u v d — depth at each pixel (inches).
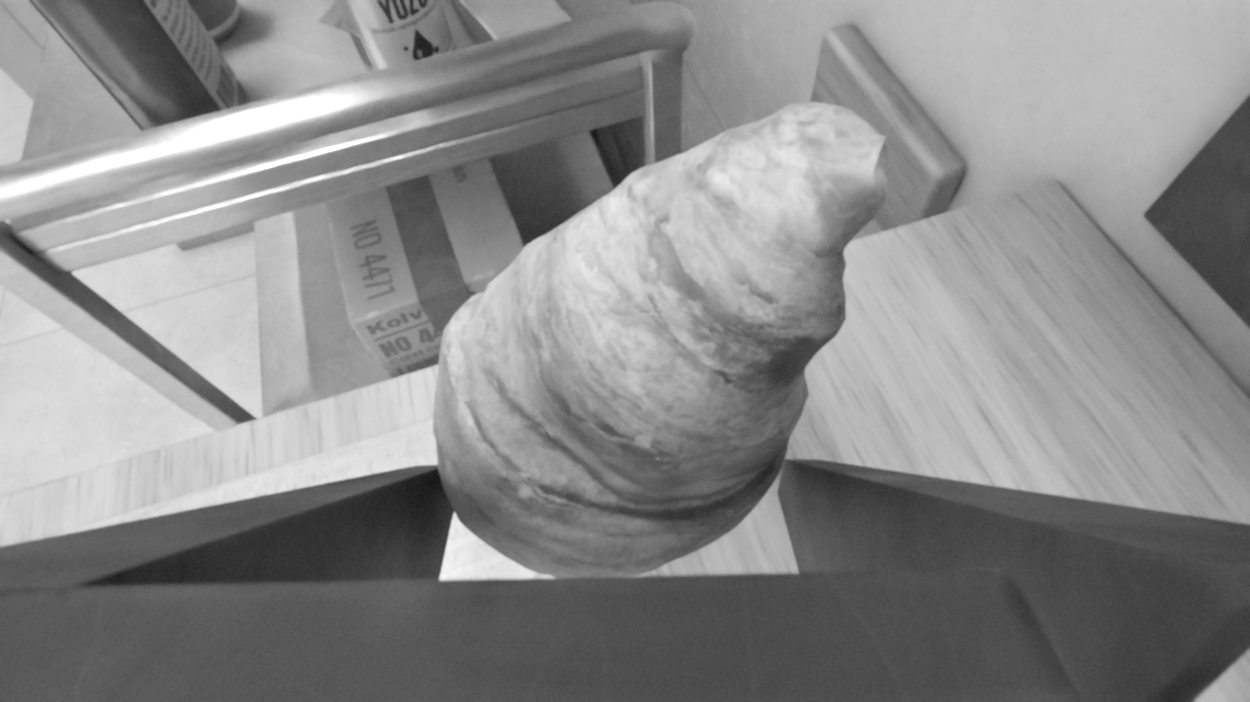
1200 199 10.11
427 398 11.75
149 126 17.74
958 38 14.79
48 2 14.77
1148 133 11.19
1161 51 10.59
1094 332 11.49
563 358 3.27
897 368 11.41
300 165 18.03
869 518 3.59
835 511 4.12
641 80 19.10
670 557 4.57
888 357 11.53
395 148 18.48
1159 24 10.49
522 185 36.06
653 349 3.11
